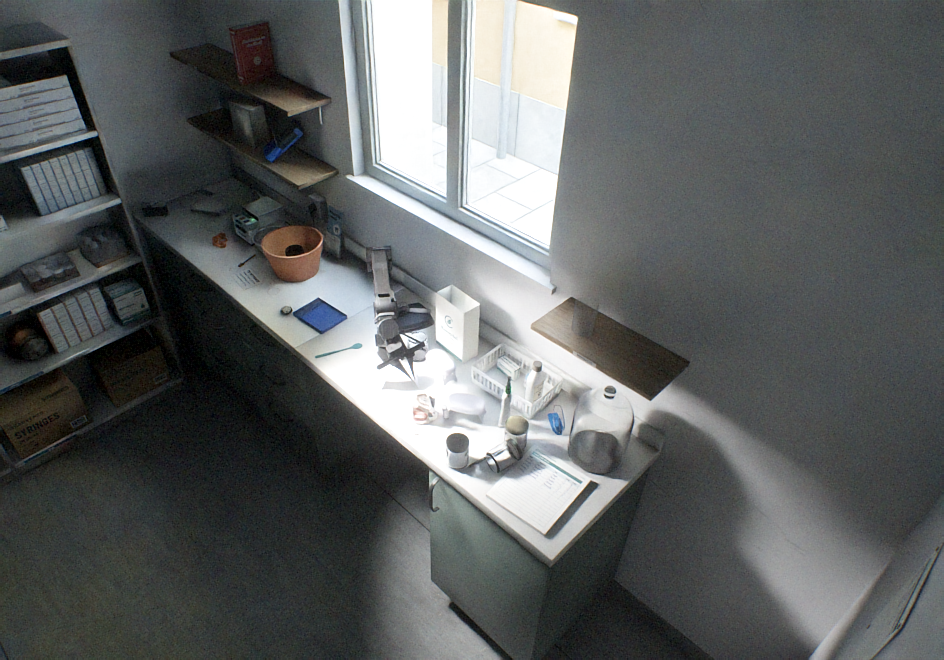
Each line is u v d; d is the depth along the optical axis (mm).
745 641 2262
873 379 1522
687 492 2133
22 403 3044
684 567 2315
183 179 3298
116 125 2950
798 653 2105
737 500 1993
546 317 2020
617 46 1600
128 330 3150
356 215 2808
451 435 2036
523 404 2264
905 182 1296
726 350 1776
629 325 1986
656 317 1897
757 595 2117
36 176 2615
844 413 1612
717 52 1438
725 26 1402
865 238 1395
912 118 1241
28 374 2917
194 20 2975
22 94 2430
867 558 1756
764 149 1461
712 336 1788
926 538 1331
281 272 2741
